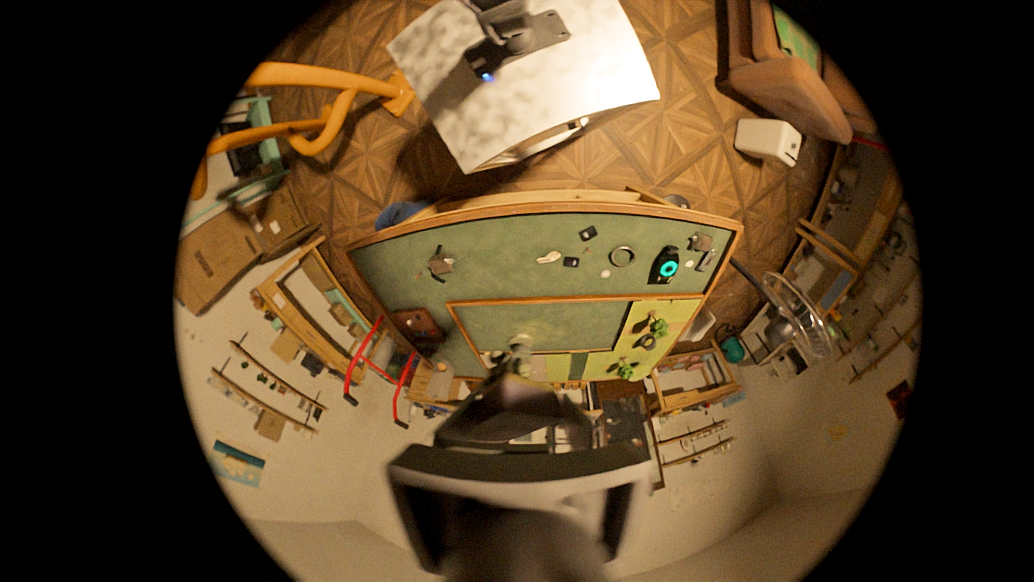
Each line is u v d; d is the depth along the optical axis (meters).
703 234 0.374
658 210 0.345
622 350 0.750
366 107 0.429
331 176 0.651
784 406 1.089
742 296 1.550
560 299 0.544
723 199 0.880
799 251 0.856
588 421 0.087
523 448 0.068
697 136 0.637
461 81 0.172
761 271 1.275
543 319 0.632
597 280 0.516
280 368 0.635
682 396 1.645
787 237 0.931
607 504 0.053
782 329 0.326
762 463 1.013
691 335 1.006
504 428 0.130
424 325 0.660
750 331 1.693
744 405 1.746
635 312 0.582
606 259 0.467
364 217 0.955
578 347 0.759
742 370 2.032
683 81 0.419
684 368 2.402
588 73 0.173
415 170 0.812
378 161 0.707
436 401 1.808
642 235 0.413
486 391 0.138
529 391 0.127
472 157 0.285
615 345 0.731
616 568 0.677
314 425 0.851
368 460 1.409
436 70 0.144
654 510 1.128
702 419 1.813
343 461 1.023
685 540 0.726
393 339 2.131
